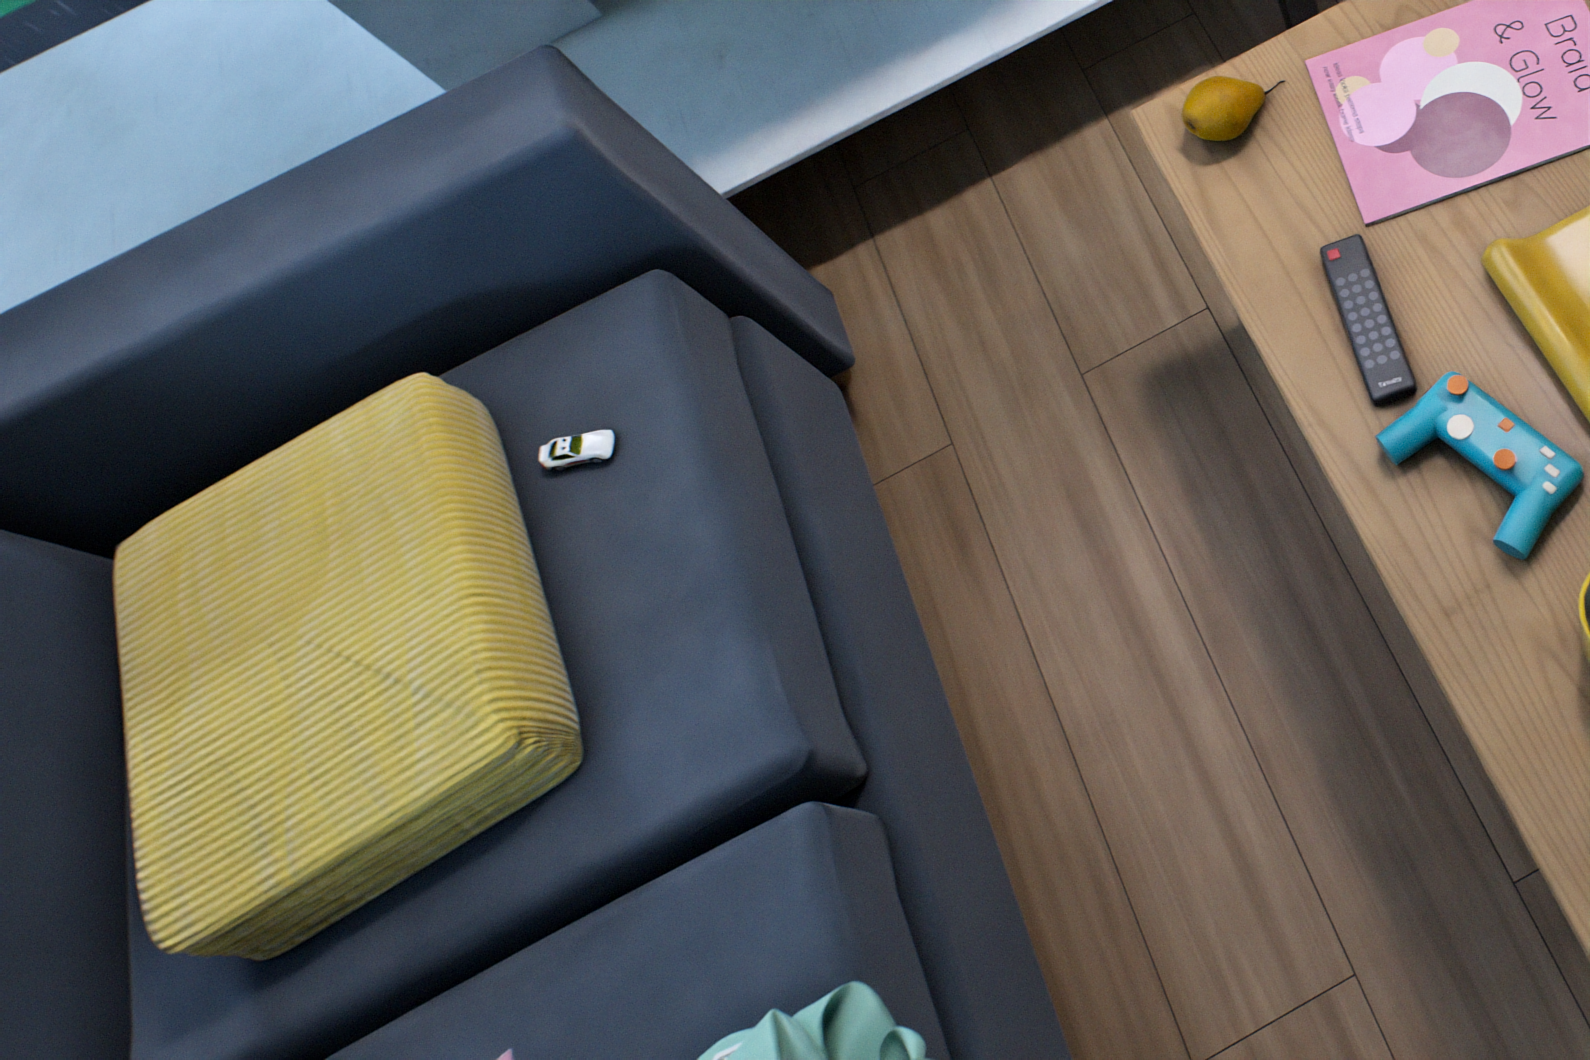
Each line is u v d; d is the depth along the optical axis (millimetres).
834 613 1214
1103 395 1609
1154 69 1821
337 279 1135
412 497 1071
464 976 1024
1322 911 1310
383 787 967
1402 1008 1260
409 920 1011
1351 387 1086
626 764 1037
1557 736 939
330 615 1034
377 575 1042
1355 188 1164
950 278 1724
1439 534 1019
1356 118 1197
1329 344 1107
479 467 1116
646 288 1244
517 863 1016
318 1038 1001
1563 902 891
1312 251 1150
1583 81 1174
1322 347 1107
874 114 1557
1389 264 1132
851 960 954
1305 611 1448
